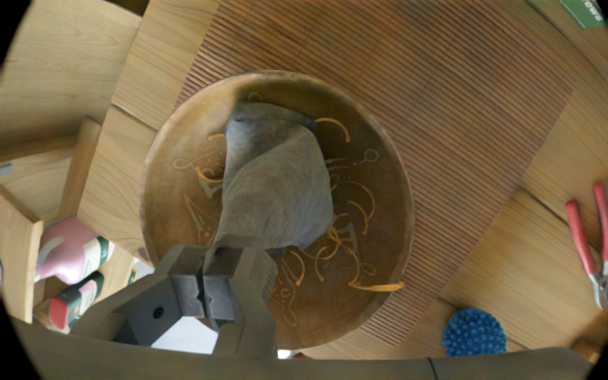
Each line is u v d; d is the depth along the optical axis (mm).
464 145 284
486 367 51
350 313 266
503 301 326
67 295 739
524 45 259
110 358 51
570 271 314
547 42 260
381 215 260
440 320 335
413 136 285
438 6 256
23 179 706
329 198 239
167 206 261
